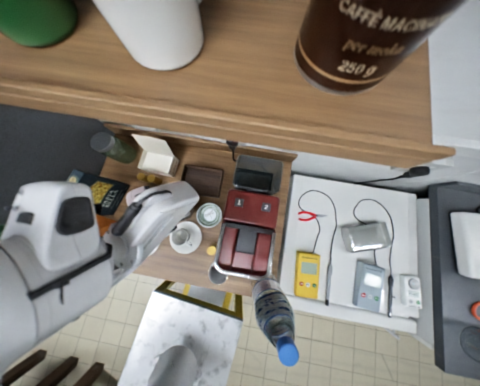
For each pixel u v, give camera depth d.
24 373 1.172
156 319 0.596
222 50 0.156
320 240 0.644
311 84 0.146
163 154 0.602
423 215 0.660
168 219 0.194
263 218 0.384
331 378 1.254
